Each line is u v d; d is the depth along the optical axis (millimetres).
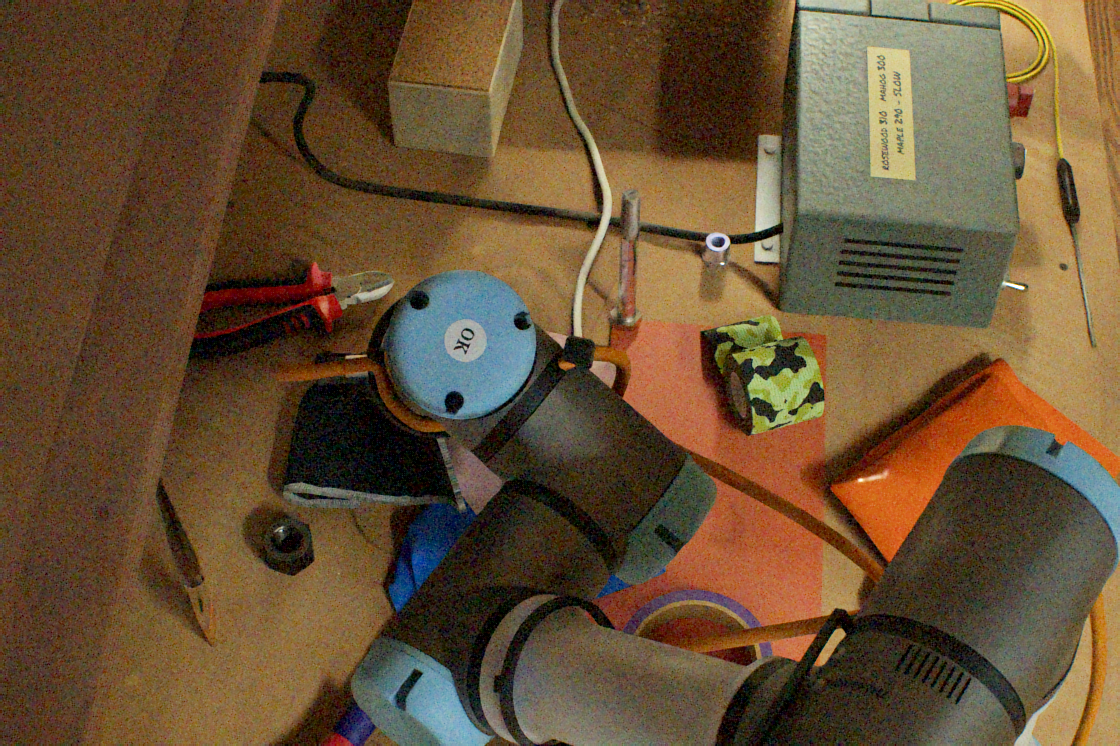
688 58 1366
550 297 1243
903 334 1225
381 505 1155
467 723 721
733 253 1263
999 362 1192
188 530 1145
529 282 1250
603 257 1262
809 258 1176
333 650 1099
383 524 1147
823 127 1176
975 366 1210
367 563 1132
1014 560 613
